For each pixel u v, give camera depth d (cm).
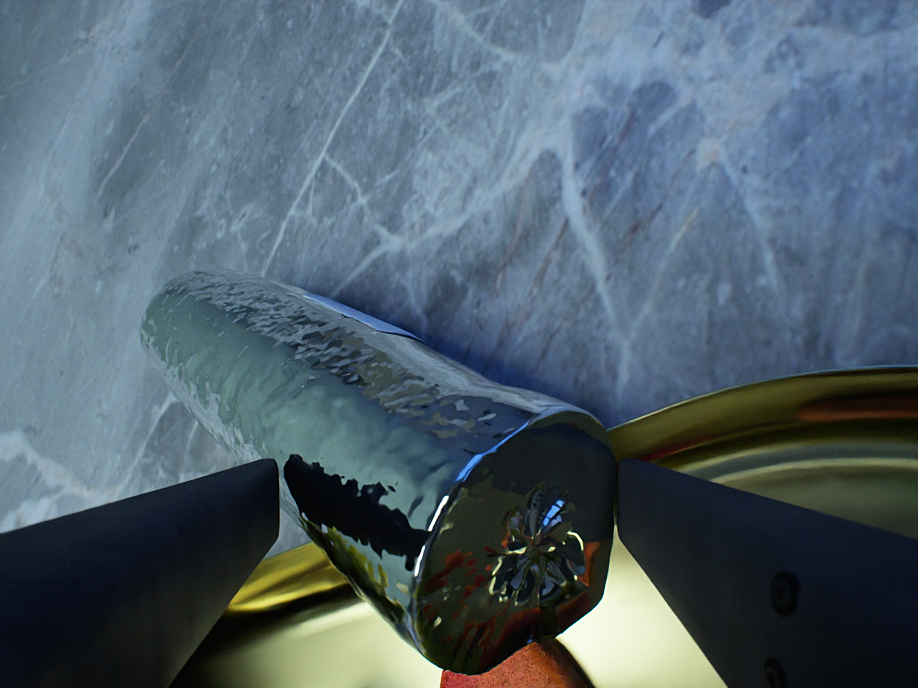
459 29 21.0
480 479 9.0
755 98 16.1
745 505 8.0
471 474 8.9
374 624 17.4
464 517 9.0
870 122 14.8
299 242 22.2
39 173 31.2
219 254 23.9
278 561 17.0
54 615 5.2
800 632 5.6
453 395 10.4
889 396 12.2
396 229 20.4
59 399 26.4
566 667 14.4
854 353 13.9
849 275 14.3
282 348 13.2
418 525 8.9
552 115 18.7
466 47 20.7
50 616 5.2
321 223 21.9
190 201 25.4
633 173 17.1
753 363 14.7
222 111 25.7
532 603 10.7
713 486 9.2
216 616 8.7
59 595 5.4
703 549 7.8
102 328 26.1
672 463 14.3
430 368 11.4
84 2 33.0
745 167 15.8
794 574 6.0
